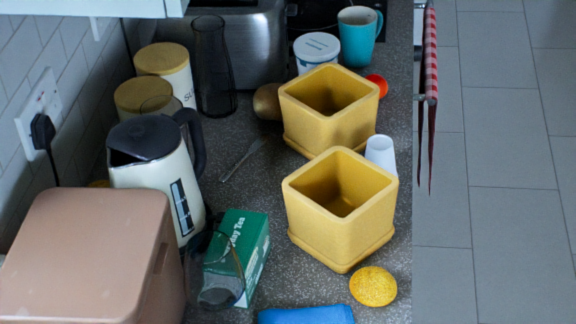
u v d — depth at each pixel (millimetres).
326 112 1664
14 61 1273
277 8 1683
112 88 1713
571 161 2943
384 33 1924
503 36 3598
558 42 3539
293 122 1565
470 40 3587
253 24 1663
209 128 1685
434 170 2940
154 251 1126
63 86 1461
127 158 1405
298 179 1373
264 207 1496
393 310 1300
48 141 1329
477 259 2603
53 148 1428
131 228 1160
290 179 1361
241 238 1322
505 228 2702
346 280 1352
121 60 1763
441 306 2465
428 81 2091
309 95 1617
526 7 3776
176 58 1615
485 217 2746
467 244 2655
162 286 1172
